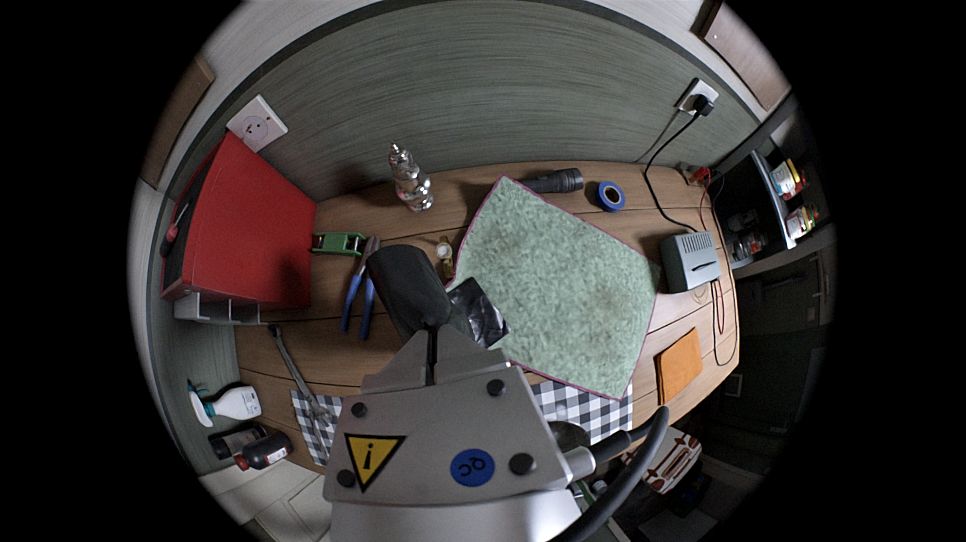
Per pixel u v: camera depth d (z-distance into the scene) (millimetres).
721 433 650
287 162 244
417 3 96
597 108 263
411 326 126
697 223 380
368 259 144
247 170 172
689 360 300
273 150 206
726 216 533
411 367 88
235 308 222
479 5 110
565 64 189
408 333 131
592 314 328
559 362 311
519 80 218
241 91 83
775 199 174
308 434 262
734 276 372
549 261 347
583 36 142
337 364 306
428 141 310
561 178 343
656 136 311
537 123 301
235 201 158
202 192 92
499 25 137
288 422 264
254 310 225
